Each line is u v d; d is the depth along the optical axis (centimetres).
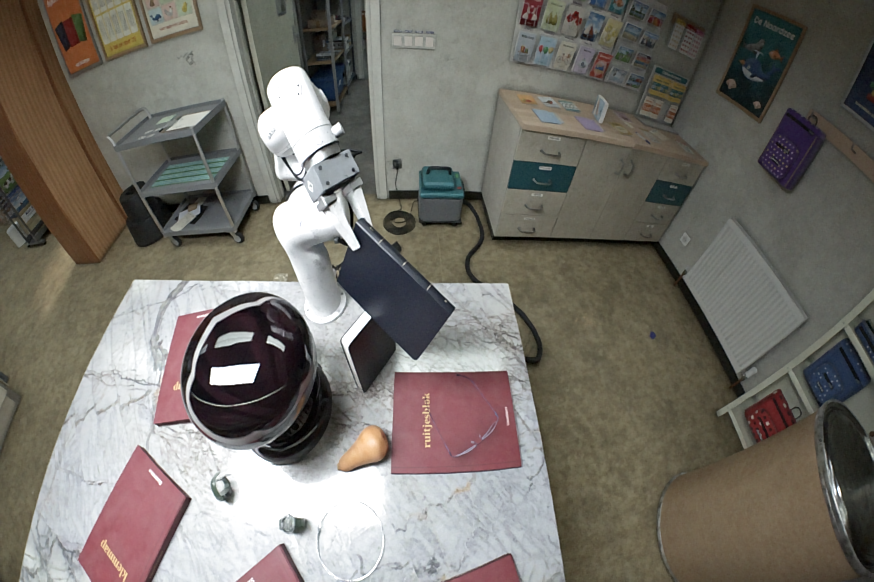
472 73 177.4
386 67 170.0
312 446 54.3
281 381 39.2
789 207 111.9
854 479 35.2
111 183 181.0
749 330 136.9
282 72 36.1
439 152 217.4
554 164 169.4
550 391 149.8
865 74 51.0
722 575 66.5
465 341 75.5
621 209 197.9
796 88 94.7
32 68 83.9
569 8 143.6
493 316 81.0
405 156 217.0
